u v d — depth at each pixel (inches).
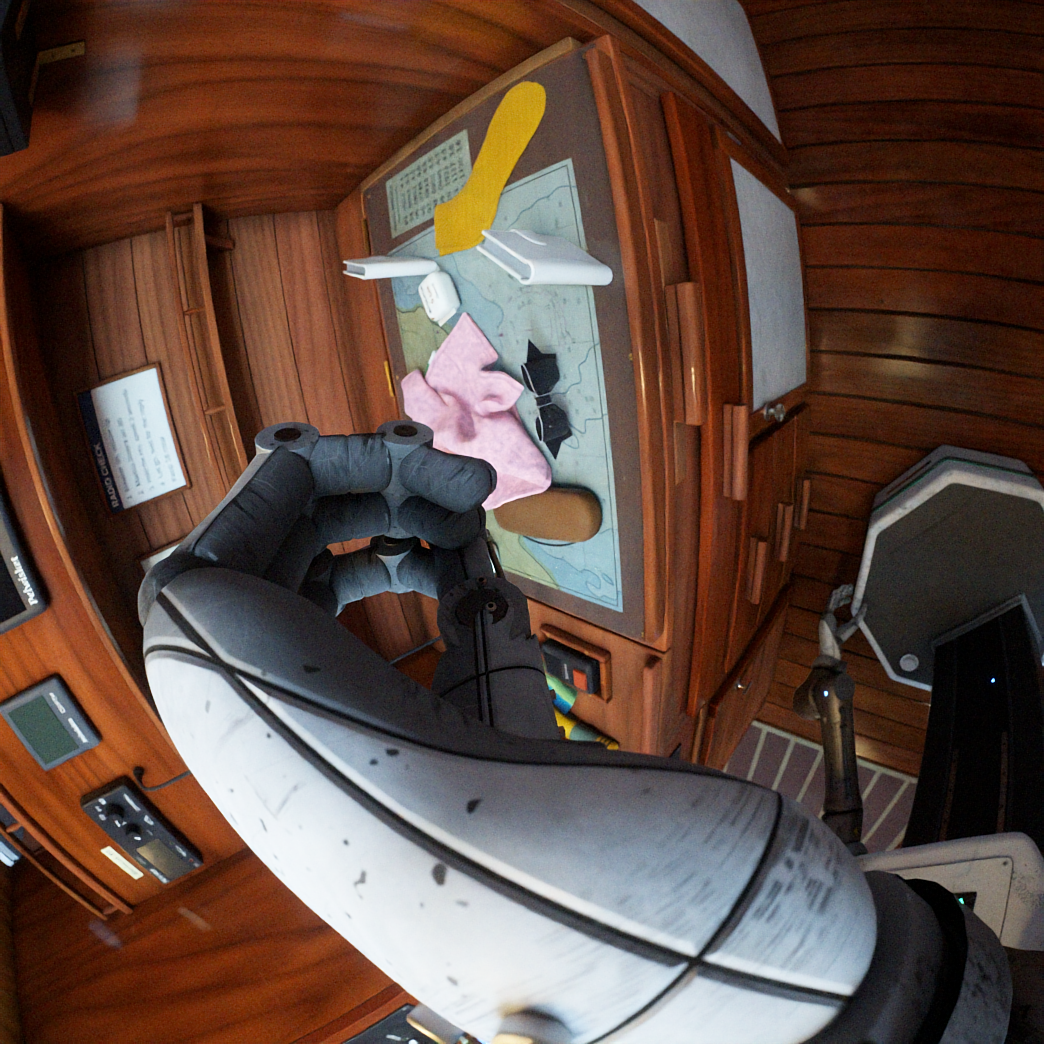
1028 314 19.47
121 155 9.89
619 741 25.44
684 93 15.59
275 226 24.67
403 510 4.76
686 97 15.78
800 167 29.27
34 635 12.24
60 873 14.46
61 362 16.86
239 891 18.01
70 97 4.96
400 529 4.98
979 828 11.35
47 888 12.72
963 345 25.54
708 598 23.53
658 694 20.95
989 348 23.66
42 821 11.32
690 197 15.73
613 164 11.90
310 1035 10.43
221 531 2.65
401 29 9.33
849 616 42.91
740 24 19.35
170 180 14.08
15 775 10.59
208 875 18.61
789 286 28.17
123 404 20.49
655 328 14.79
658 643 20.30
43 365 15.17
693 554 22.67
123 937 12.28
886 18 13.90
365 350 30.22
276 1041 9.61
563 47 11.35
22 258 11.05
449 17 9.13
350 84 12.19
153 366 21.30
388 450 4.17
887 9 13.11
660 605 18.73
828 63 21.08
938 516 25.63
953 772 15.99
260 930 15.81
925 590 27.84
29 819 10.55
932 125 17.97
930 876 7.88
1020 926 3.57
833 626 30.41
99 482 20.09
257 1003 11.44
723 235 18.19
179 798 17.99
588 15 10.31
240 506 2.89
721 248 18.15
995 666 19.20
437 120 17.18
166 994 9.97
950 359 26.99
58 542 12.88
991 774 13.31
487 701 3.33
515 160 15.19
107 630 15.20
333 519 4.52
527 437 20.47
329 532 4.56
